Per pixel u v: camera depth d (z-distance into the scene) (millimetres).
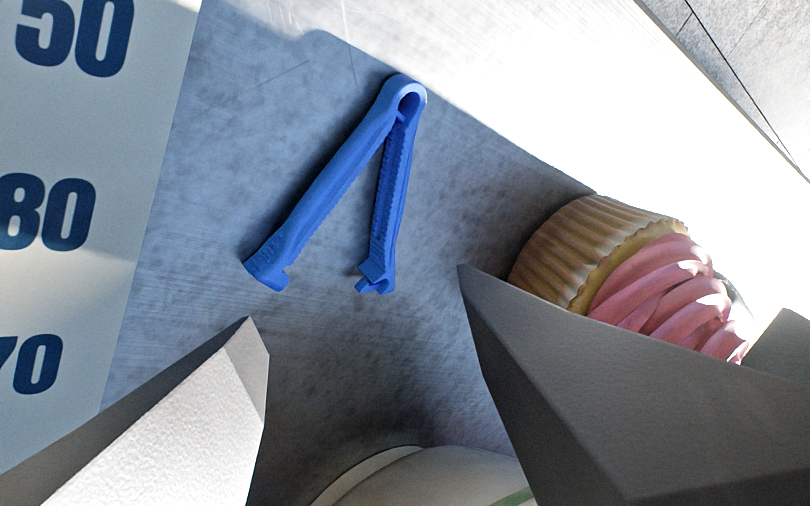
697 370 59
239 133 139
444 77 162
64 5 107
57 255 128
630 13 190
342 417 214
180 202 140
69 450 80
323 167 156
